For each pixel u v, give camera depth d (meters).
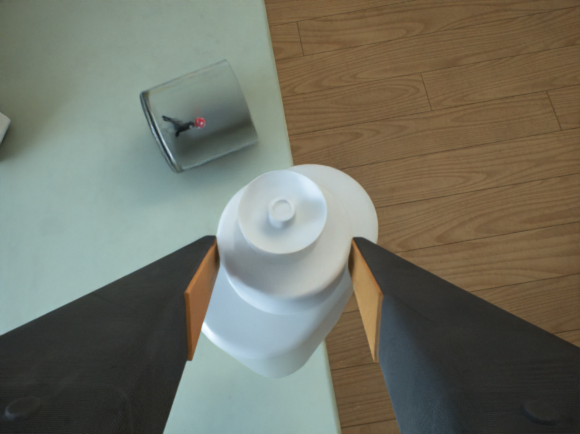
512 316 0.100
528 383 0.074
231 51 0.522
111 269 0.453
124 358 0.081
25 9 0.560
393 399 0.102
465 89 1.507
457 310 0.103
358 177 1.439
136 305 0.103
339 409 1.239
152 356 0.087
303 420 0.400
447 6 1.611
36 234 0.470
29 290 0.452
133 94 0.513
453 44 1.562
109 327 0.092
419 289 0.115
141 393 0.080
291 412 0.402
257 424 0.401
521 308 1.286
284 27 1.630
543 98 1.478
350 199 0.182
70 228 0.469
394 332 0.102
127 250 0.458
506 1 1.600
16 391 0.071
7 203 0.482
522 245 1.340
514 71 1.515
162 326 0.096
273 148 0.481
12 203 0.482
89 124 0.505
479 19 1.585
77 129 0.504
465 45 1.558
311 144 1.484
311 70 1.569
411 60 1.554
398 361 0.098
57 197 0.481
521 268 1.320
